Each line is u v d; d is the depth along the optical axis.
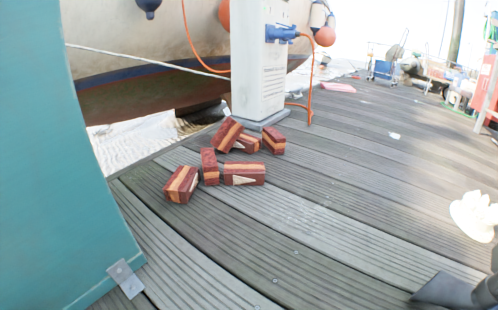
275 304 0.305
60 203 0.206
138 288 0.319
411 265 0.327
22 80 0.132
